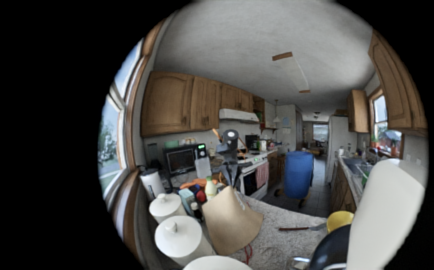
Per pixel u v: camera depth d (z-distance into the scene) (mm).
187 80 832
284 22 338
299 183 1681
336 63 749
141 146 549
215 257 104
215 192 415
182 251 87
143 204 233
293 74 1281
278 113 3514
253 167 1615
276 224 373
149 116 553
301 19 262
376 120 907
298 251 227
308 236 285
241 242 257
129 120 198
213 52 691
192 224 169
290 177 1747
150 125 585
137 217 114
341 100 2021
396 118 230
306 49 673
